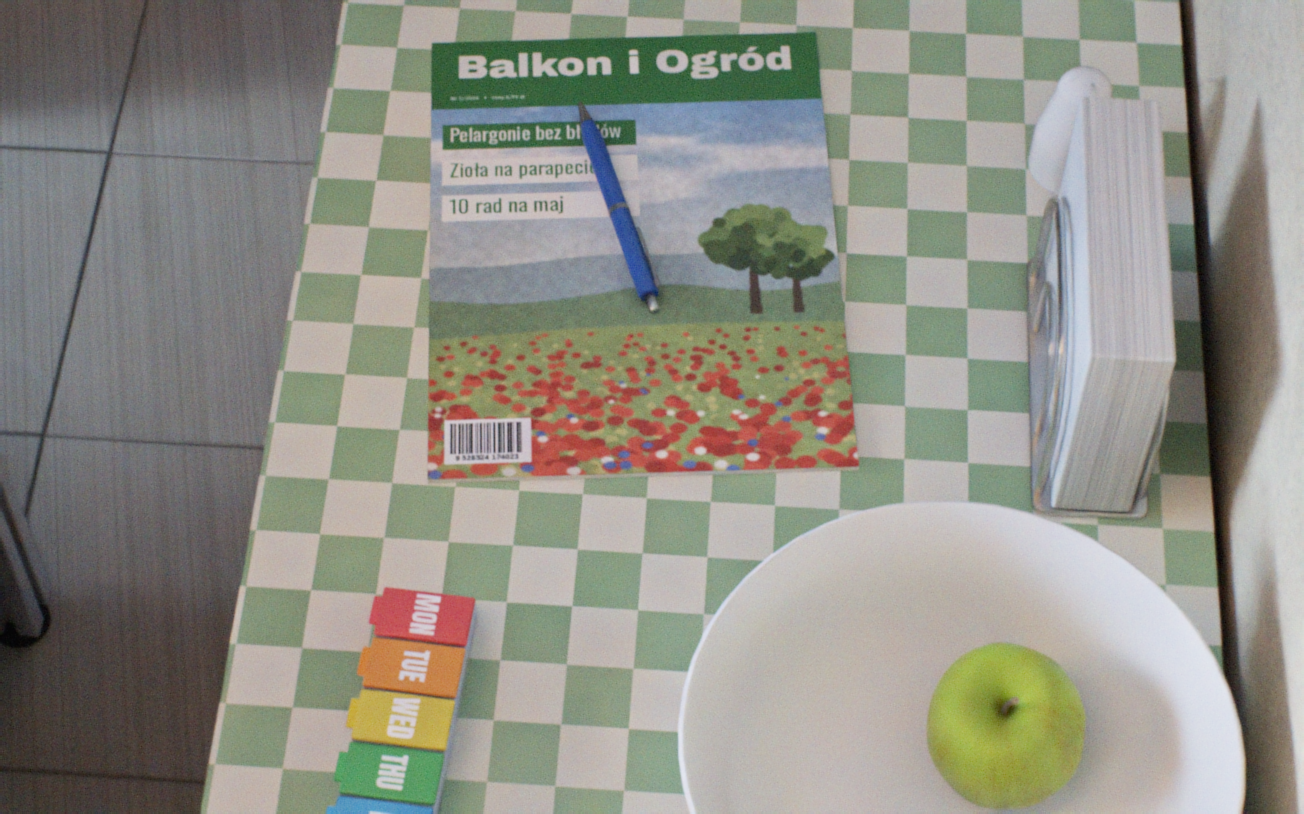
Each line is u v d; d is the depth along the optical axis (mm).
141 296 2222
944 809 1119
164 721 1995
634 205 1313
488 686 1165
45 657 2027
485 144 1336
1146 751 1103
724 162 1328
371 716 1129
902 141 1340
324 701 1162
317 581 1196
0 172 2300
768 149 1332
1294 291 1100
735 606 1089
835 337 1266
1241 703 1162
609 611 1186
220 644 2032
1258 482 1152
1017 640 1139
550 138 1338
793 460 1226
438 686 1136
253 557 1204
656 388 1250
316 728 1154
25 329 2204
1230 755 1049
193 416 2152
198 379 2173
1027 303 1277
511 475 1223
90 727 1993
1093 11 1389
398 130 1347
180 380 2173
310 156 2307
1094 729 1123
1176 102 1353
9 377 2176
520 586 1194
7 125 2330
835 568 1119
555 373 1255
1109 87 1271
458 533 1210
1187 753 1078
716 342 1265
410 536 1209
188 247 2251
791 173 1323
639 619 1184
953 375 1257
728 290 1282
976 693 1083
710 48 1371
